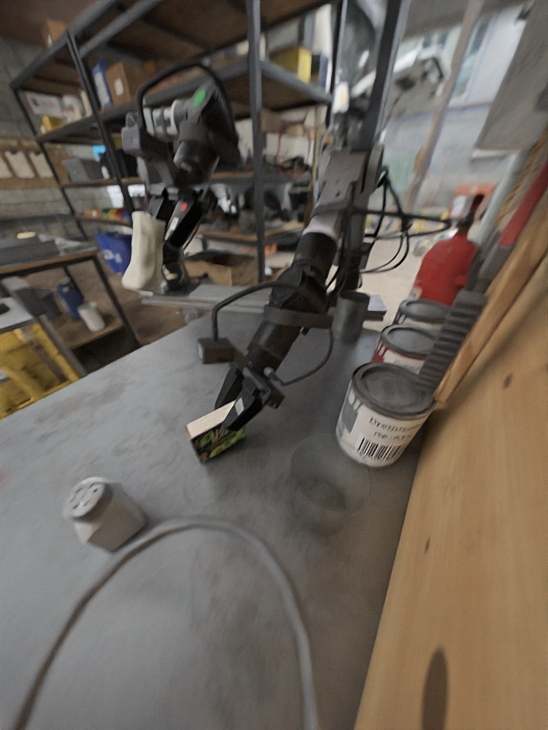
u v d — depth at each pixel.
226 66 1.317
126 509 0.256
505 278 0.182
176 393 0.474
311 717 0.072
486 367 0.252
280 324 0.300
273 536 0.280
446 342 0.233
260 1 1.608
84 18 1.709
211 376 0.512
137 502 0.313
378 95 1.681
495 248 0.249
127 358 0.573
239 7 1.627
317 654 0.210
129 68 1.809
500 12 5.552
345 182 0.328
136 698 0.194
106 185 2.677
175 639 0.219
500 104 0.725
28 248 1.333
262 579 0.250
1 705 0.193
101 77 1.941
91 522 0.234
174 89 1.575
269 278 2.960
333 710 0.187
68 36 1.892
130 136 0.291
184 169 0.344
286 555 0.265
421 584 0.180
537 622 0.087
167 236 0.348
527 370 0.171
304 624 0.087
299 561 0.261
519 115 0.715
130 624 0.227
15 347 1.438
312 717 0.072
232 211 2.924
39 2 2.569
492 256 0.249
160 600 0.239
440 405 0.368
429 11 6.118
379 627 0.218
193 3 1.608
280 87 1.665
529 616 0.091
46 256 1.410
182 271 0.786
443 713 0.109
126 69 1.797
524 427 0.145
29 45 3.320
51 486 0.333
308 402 0.446
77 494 0.234
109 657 0.211
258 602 0.236
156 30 1.879
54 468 0.354
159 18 1.743
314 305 0.305
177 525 0.112
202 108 0.334
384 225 7.059
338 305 0.582
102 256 4.011
